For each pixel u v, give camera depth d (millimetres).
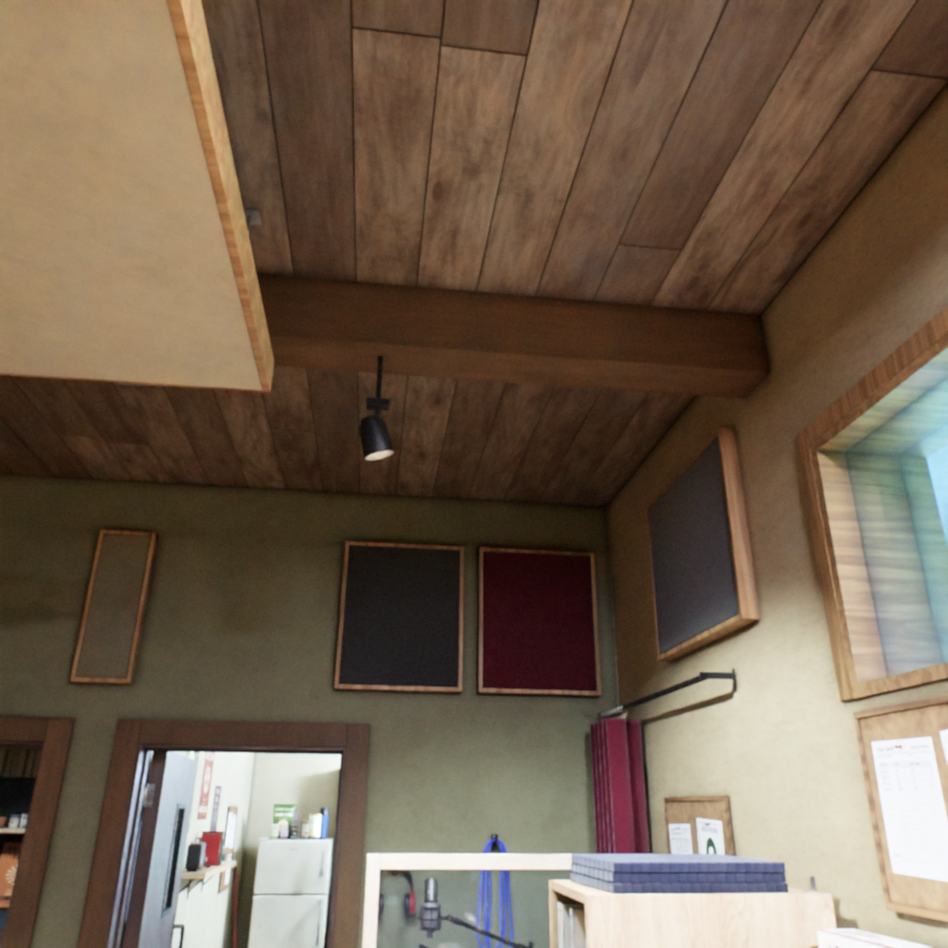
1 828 7191
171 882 4146
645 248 2330
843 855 2018
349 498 4156
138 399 3227
